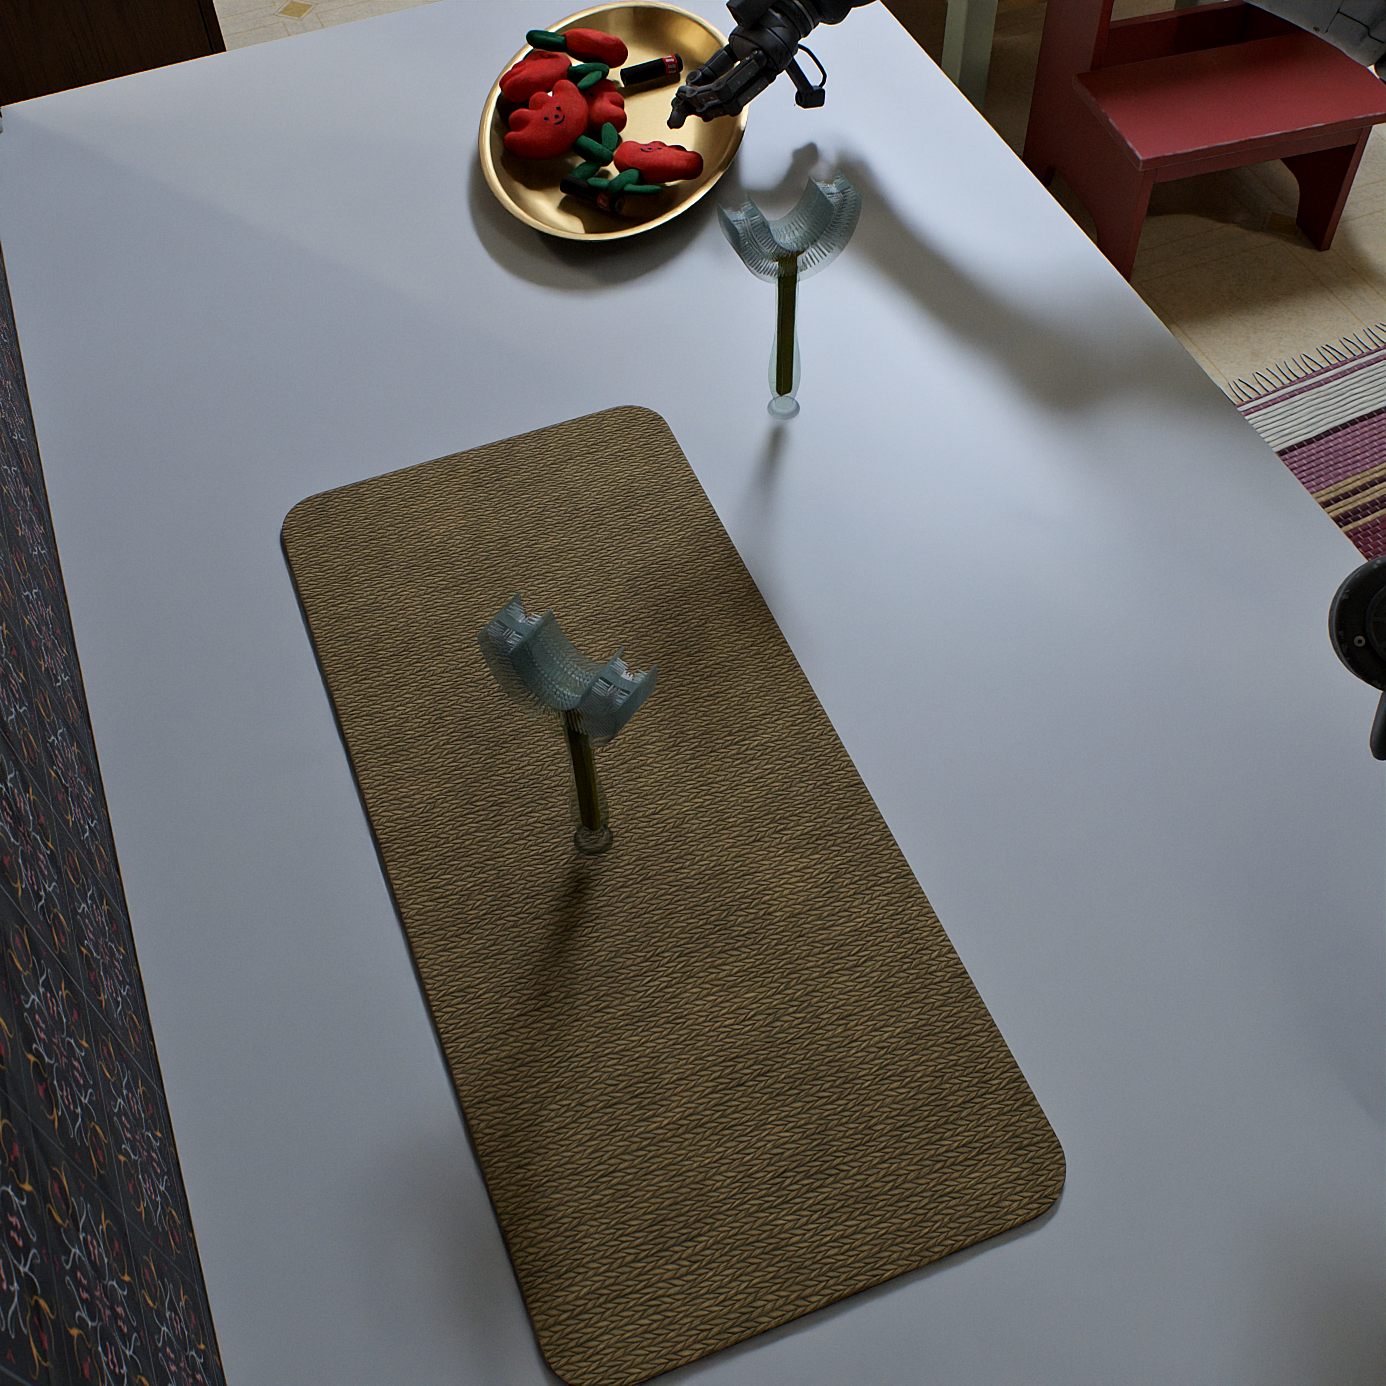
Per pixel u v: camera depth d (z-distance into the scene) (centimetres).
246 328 107.5
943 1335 67.4
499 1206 70.8
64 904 67.4
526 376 103.8
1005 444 99.0
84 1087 60.5
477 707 87.4
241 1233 70.7
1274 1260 68.8
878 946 78.1
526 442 99.6
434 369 104.5
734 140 114.7
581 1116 73.3
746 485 97.4
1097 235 225.6
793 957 77.8
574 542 94.5
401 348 105.8
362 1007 77.3
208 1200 71.7
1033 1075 74.3
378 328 107.1
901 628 90.5
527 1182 71.4
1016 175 115.4
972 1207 70.2
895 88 122.4
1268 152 211.4
